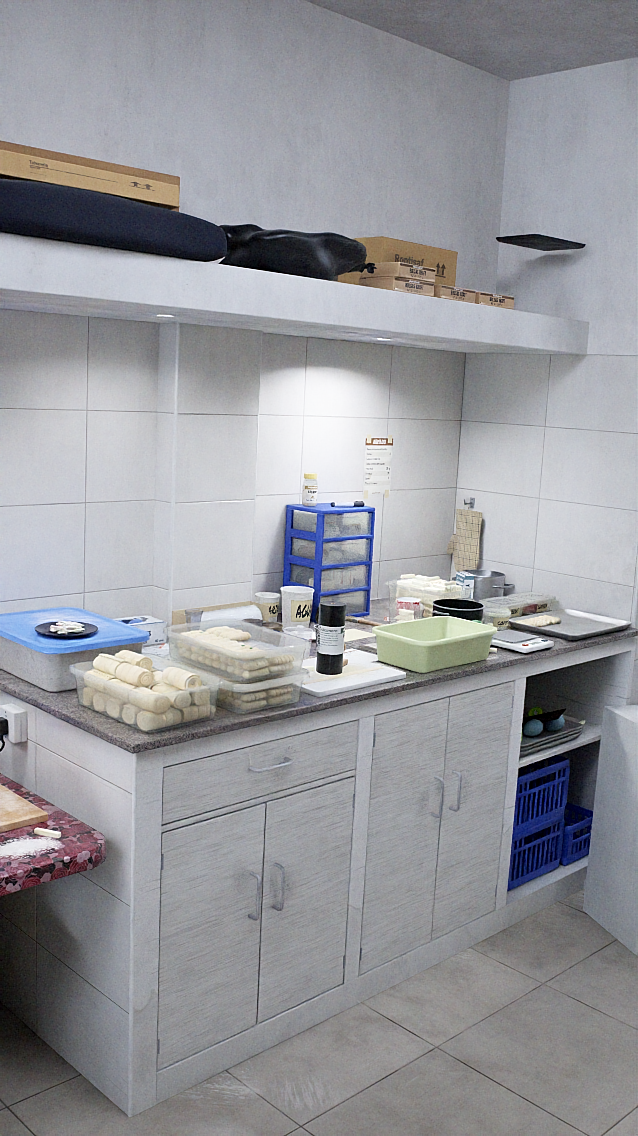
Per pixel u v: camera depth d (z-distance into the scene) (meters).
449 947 3.483
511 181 4.242
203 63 3.211
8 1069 2.794
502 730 3.501
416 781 3.227
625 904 3.614
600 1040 3.063
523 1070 2.908
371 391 4.133
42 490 3.221
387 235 3.865
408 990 3.286
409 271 3.305
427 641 3.184
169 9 3.099
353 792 3.034
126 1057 2.620
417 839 3.275
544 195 4.139
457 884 3.461
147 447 3.459
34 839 2.479
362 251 3.135
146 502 3.490
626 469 3.997
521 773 4.084
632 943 3.574
